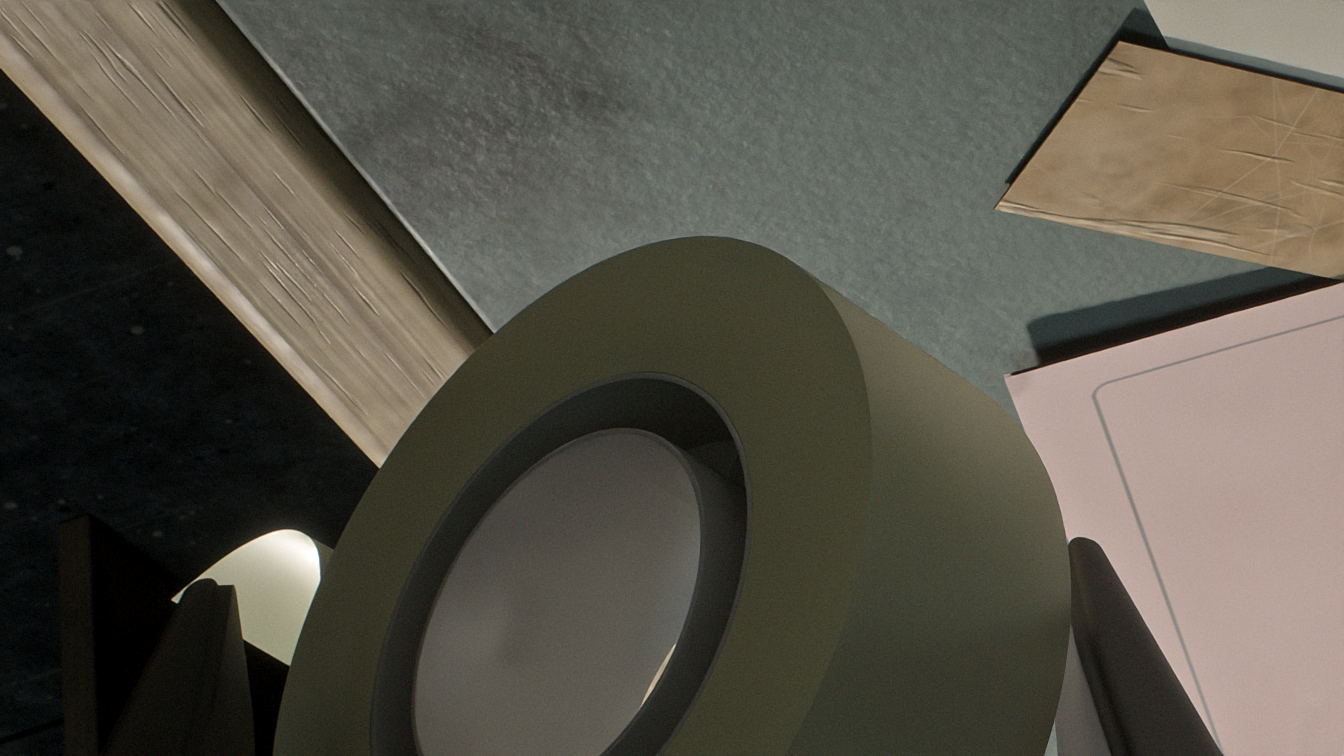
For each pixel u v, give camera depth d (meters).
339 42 0.295
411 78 0.300
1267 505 0.378
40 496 1.947
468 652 0.241
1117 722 0.218
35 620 2.048
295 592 0.262
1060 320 0.346
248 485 1.972
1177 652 0.400
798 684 0.211
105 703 1.918
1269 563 0.388
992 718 0.220
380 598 0.243
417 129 0.306
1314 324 0.351
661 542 0.245
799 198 0.323
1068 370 0.350
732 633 0.217
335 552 0.249
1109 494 0.370
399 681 0.241
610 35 0.300
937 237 0.332
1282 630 0.401
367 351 0.331
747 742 0.212
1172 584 0.388
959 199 0.327
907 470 0.218
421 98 0.303
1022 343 0.348
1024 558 0.225
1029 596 0.224
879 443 0.216
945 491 0.220
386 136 0.306
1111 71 0.314
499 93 0.304
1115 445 0.363
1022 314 0.344
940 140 0.320
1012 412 0.358
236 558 0.258
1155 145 0.324
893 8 0.303
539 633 0.245
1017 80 0.314
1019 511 0.227
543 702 0.245
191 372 1.876
